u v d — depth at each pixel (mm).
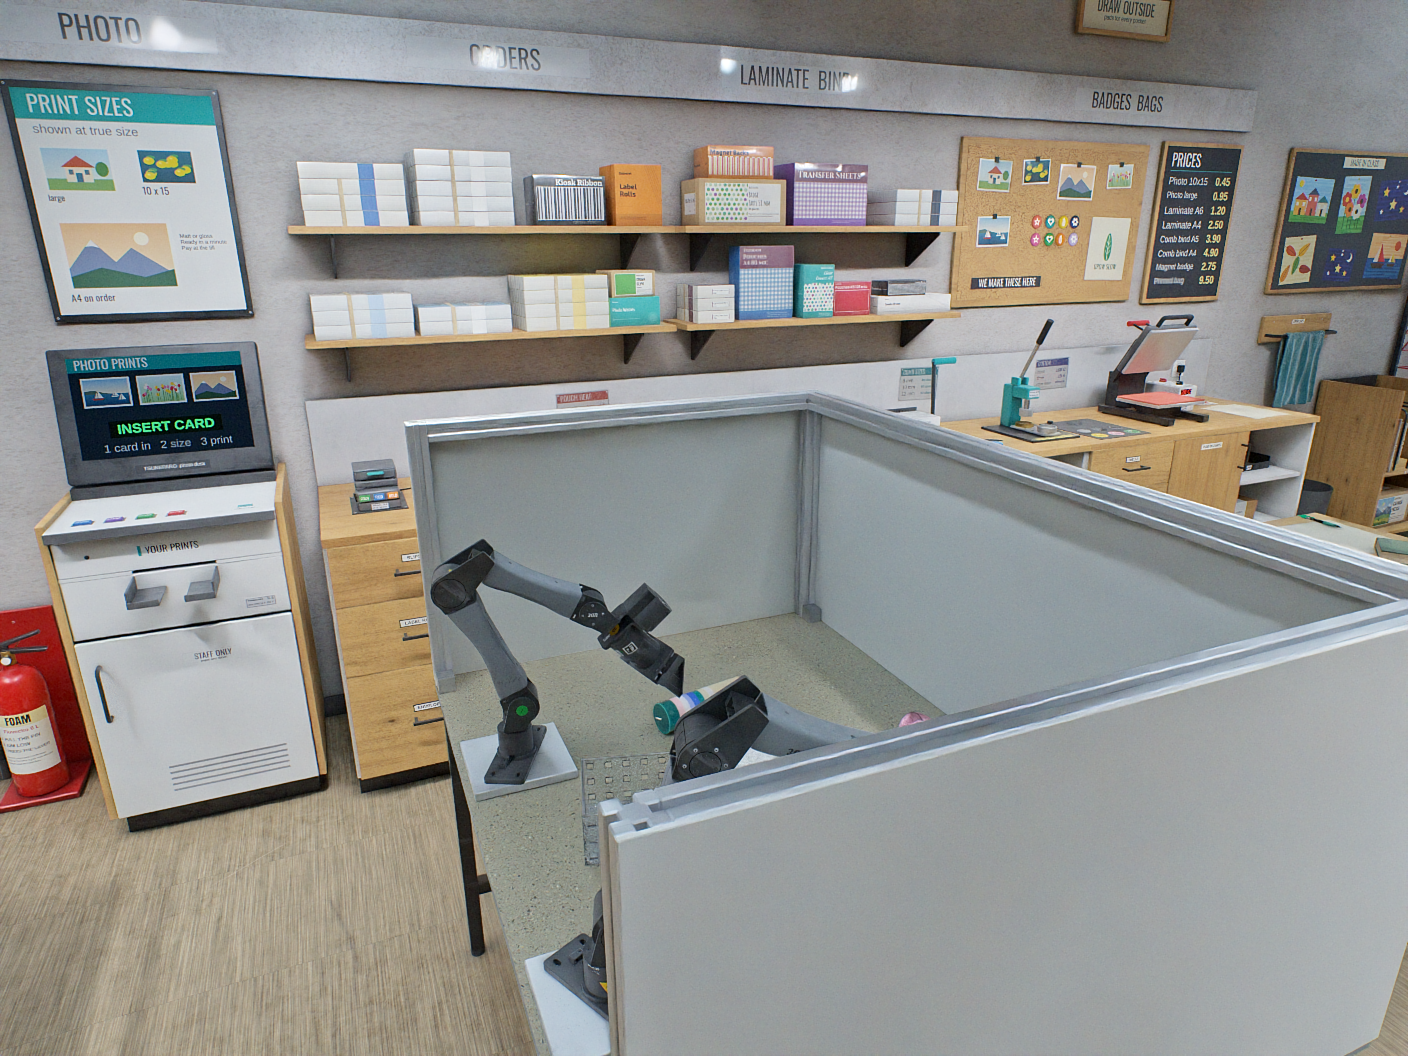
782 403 2135
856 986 687
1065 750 703
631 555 2129
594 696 1940
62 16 2463
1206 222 4405
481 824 1519
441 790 2913
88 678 2495
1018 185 3898
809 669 2056
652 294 3205
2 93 2466
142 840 2678
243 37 2640
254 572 2606
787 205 3322
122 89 2568
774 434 2187
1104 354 4398
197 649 2589
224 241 2777
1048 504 1511
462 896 2444
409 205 2976
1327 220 4750
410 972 2192
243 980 2171
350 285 2975
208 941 2292
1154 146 4164
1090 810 739
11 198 2557
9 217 2568
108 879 2515
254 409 2796
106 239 2655
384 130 2883
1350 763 884
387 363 3093
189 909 2401
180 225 2719
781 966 647
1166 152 4175
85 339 2725
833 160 3539
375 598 2660
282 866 2564
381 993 2131
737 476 2180
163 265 2731
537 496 1993
